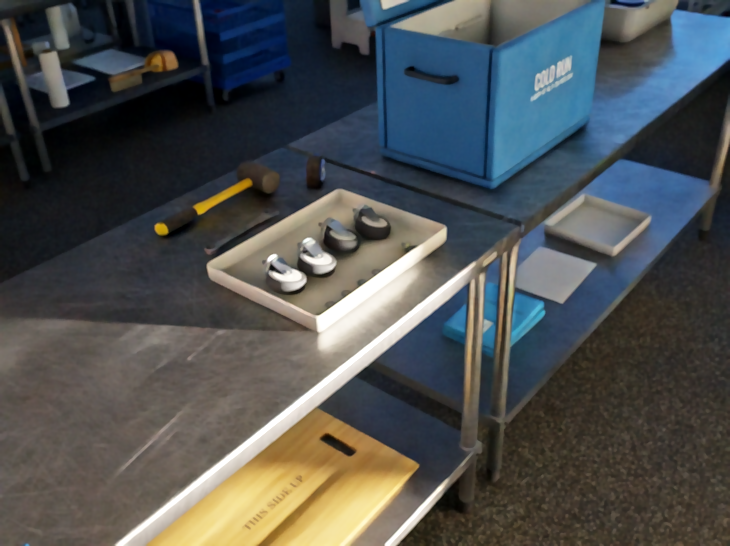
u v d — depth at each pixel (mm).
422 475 1932
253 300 1466
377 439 2040
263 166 1837
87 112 4035
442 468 1948
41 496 1091
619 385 2547
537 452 2316
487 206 1748
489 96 1700
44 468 1135
